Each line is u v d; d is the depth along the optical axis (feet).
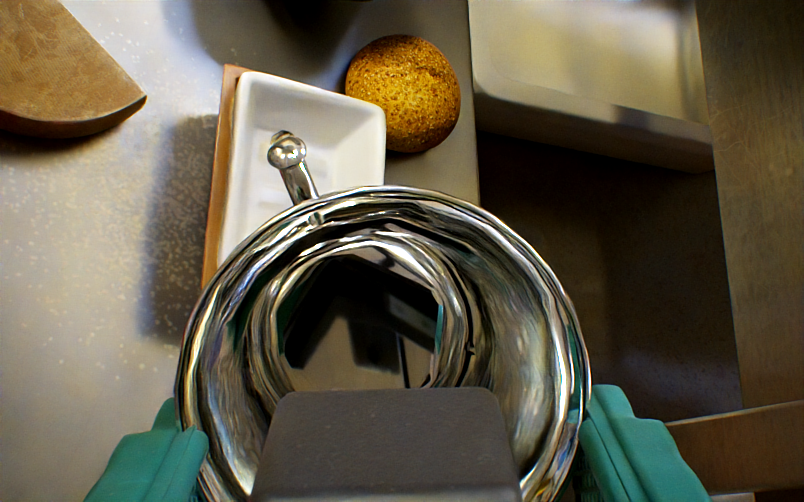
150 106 1.910
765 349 1.834
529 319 0.794
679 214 4.293
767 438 1.670
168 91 1.934
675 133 3.685
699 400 4.101
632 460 0.664
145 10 1.951
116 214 1.830
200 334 0.736
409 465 0.420
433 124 2.081
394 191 0.732
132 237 1.834
